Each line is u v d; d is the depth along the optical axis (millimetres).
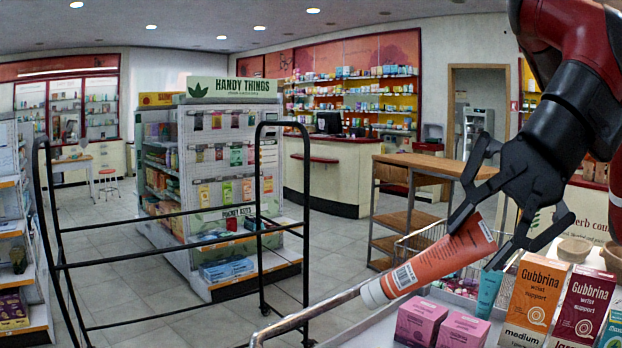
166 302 2262
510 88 4224
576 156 254
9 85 4716
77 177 5937
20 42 4116
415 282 333
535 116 282
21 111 5047
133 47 6636
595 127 241
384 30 5693
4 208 1433
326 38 6744
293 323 595
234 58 8983
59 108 5712
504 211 2226
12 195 1472
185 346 1789
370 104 6022
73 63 5737
